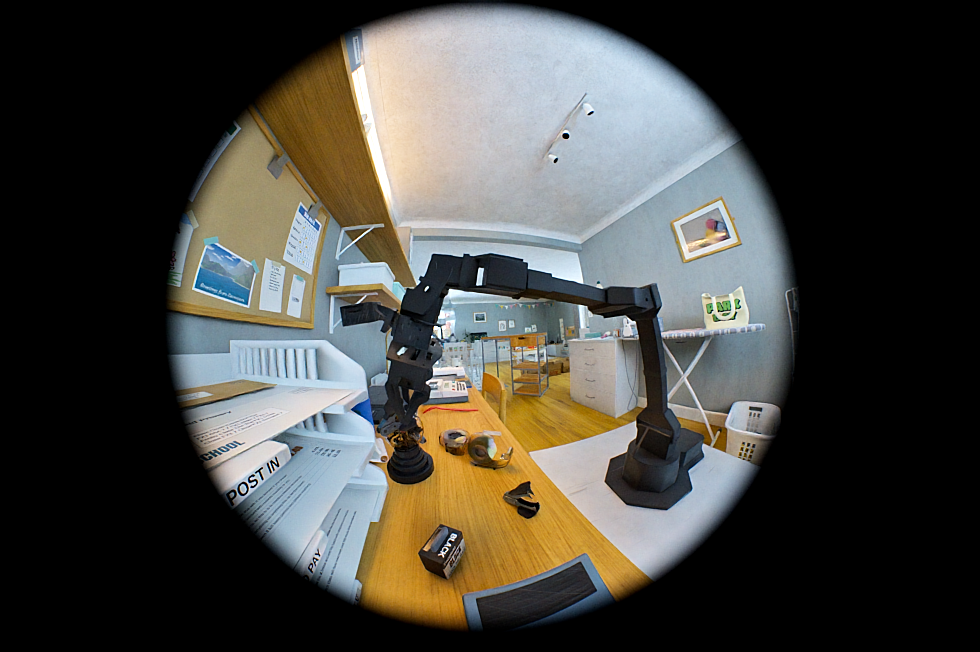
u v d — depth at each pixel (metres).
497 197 1.623
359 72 0.312
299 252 0.397
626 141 0.785
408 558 0.095
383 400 0.636
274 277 0.303
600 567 0.063
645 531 0.113
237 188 0.131
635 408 1.510
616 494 0.220
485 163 1.185
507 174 1.313
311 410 0.128
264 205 0.221
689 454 0.199
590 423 1.487
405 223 1.855
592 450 0.398
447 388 0.713
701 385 0.890
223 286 0.151
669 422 0.209
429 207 1.688
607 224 1.897
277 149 0.188
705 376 0.866
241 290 0.199
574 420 1.625
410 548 0.110
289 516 0.053
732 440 0.358
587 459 0.365
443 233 1.970
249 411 0.085
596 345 1.770
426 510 0.179
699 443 0.202
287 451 0.066
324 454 0.160
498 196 1.608
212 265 0.120
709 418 0.741
